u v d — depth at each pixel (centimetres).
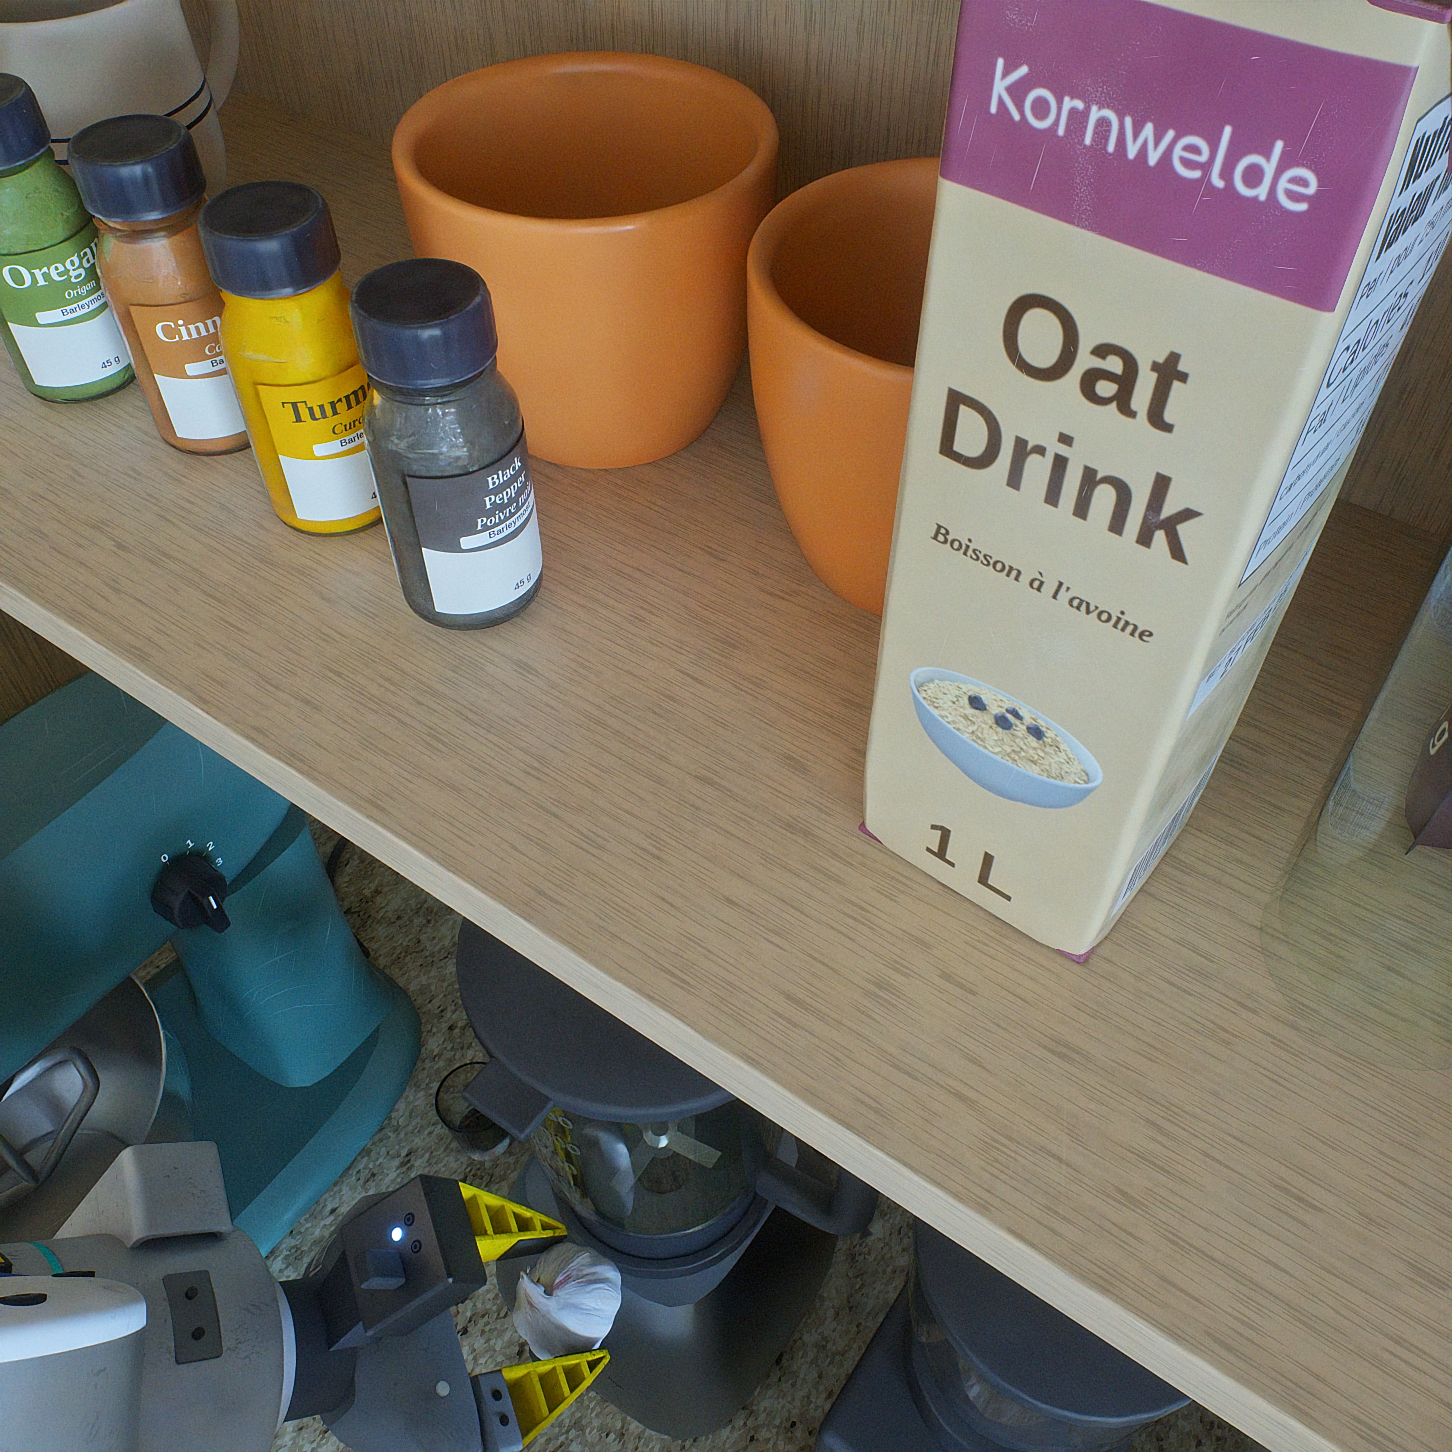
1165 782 28.0
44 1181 77.2
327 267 37.4
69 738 64.9
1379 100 17.1
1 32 46.5
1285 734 37.7
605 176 47.3
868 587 39.2
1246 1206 28.7
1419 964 32.7
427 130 42.1
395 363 33.6
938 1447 59.5
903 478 26.6
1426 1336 26.9
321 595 41.5
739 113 42.9
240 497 44.7
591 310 39.0
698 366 42.3
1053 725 27.9
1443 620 40.8
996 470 24.7
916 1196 29.7
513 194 46.6
